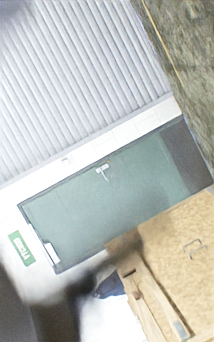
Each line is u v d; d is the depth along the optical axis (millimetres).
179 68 5437
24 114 6091
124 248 150
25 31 5920
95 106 6127
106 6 5919
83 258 142
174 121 6281
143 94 6128
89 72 6048
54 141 6175
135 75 6079
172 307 3296
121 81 6088
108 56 6025
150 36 5850
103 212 6424
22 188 6297
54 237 6436
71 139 6186
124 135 6272
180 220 4456
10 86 6023
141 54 6040
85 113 6139
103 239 149
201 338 2906
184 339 2937
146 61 6059
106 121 6166
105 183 6360
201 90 5124
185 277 3584
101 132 6159
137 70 6075
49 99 6082
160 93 6138
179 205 4739
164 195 6443
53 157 6170
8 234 6385
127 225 157
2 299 109
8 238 6396
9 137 6137
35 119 6111
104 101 6121
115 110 6147
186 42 4811
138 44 6017
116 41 5996
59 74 6029
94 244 147
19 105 6068
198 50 4620
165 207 167
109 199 6400
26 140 6162
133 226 156
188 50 4874
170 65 5694
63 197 6352
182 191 6451
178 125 6296
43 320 130
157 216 163
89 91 6094
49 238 6433
